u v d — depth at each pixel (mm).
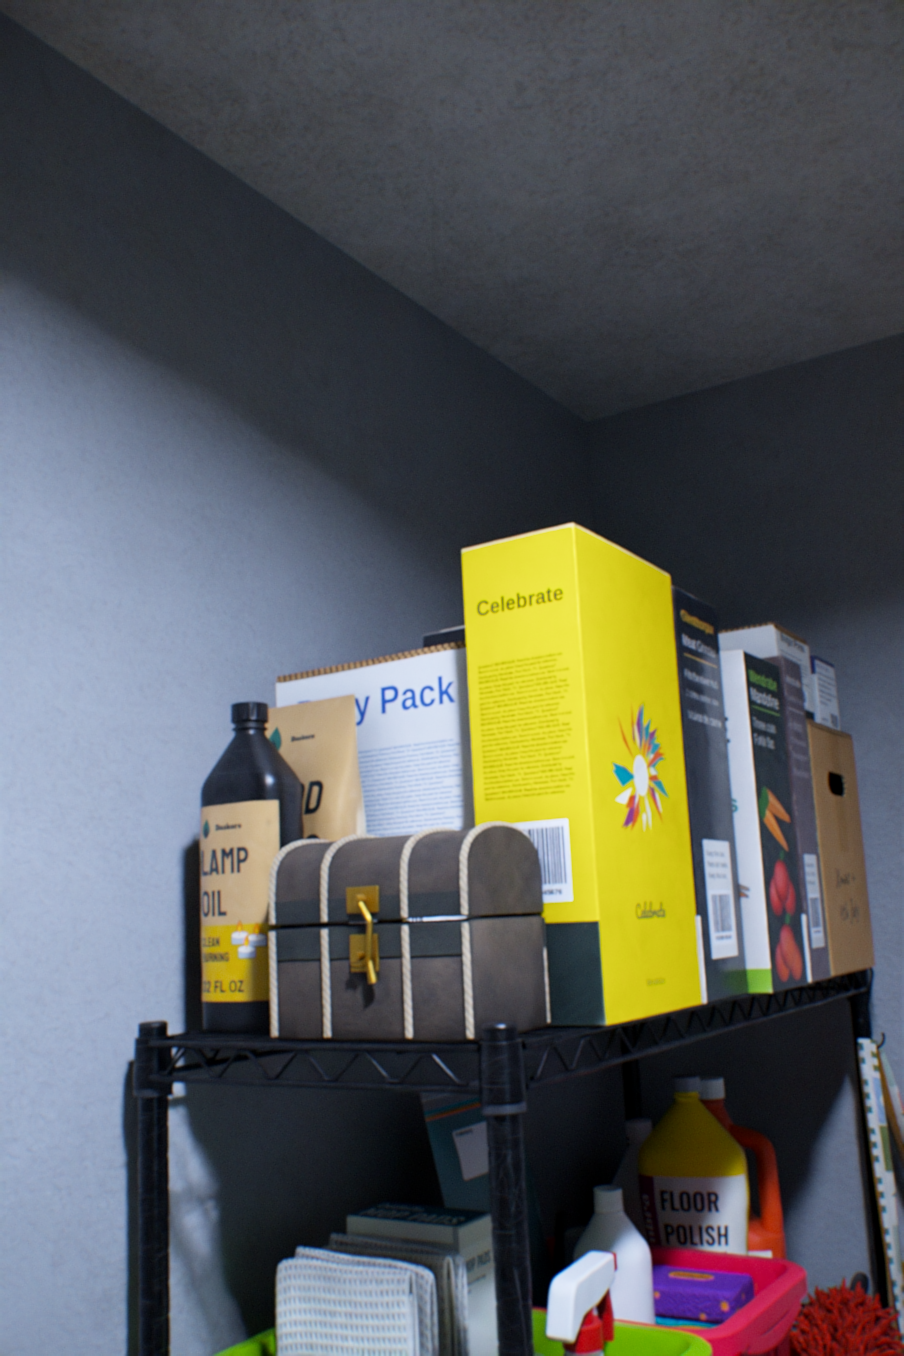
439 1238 1086
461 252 1543
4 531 1035
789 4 1145
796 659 1570
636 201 1451
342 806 1106
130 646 1139
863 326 1796
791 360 1897
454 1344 997
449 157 1350
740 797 1259
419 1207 1160
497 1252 833
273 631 1317
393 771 1142
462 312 1696
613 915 988
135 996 1091
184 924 1152
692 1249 1339
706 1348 1018
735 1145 1446
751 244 1558
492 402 1812
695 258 1585
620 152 1356
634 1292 1165
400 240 1509
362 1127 1337
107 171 1194
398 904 918
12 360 1065
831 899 1477
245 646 1276
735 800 1262
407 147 1328
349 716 1133
